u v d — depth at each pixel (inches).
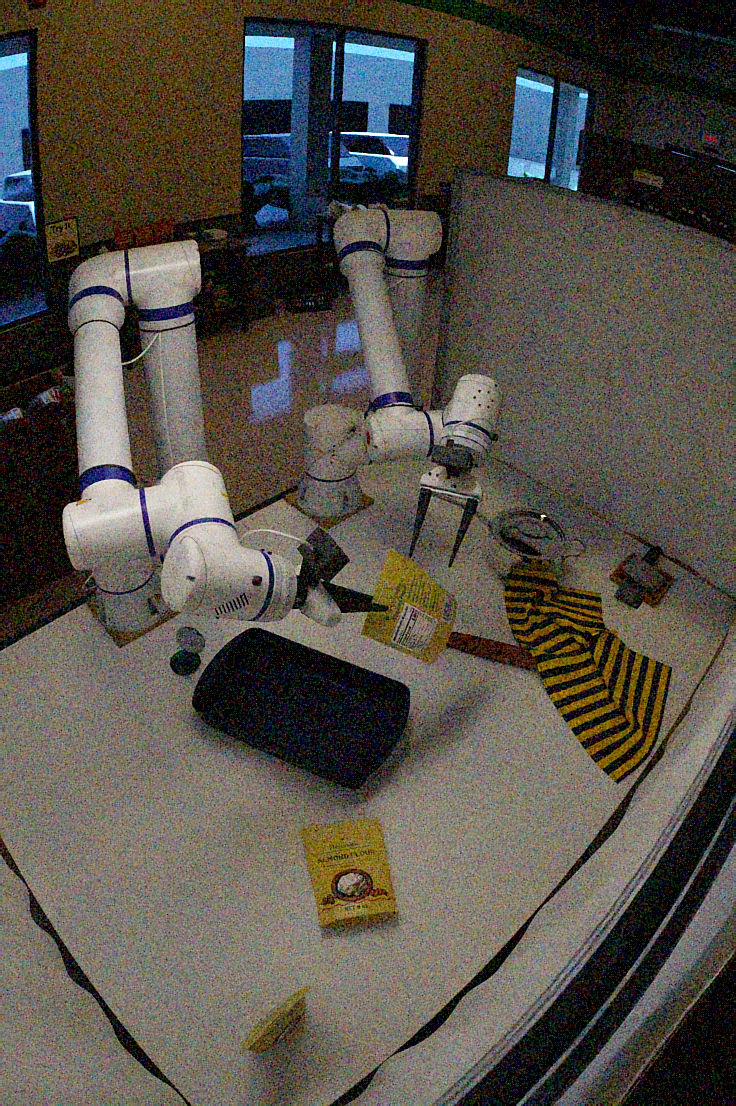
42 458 90.03
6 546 92.61
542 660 56.16
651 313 58.54
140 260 40.69
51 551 99.86
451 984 34.94
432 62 196.01
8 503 89.06
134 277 40.86
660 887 5.12
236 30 141.77
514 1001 15.57
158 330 43.82
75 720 49.93
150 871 40.29
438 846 43.50
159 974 34.11
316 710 52.69
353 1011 33.31
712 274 50.87
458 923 38.62
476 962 36.21
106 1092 17.66
